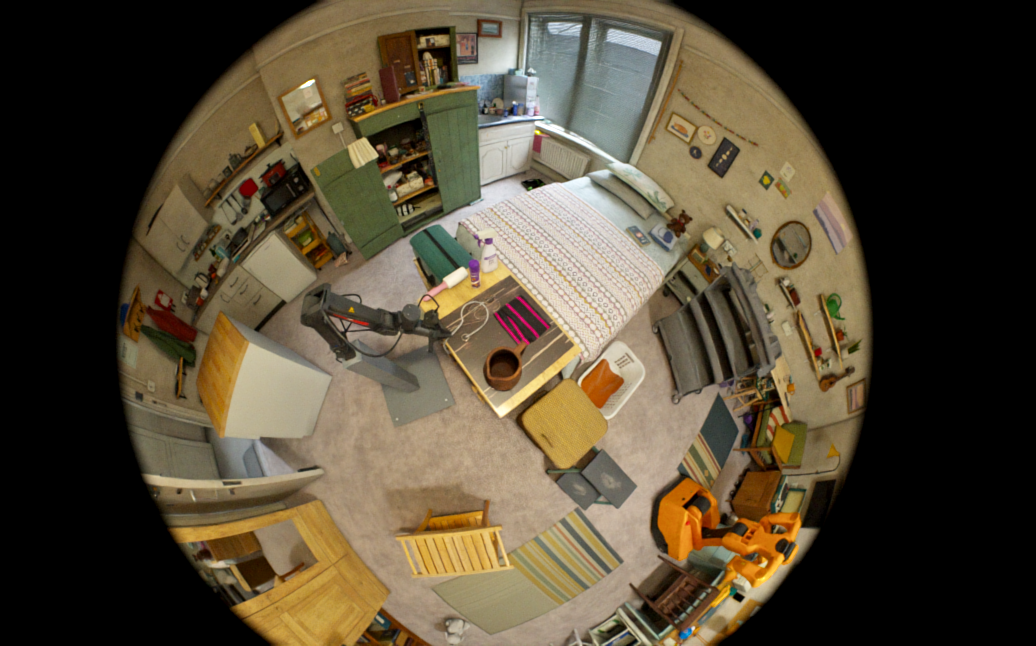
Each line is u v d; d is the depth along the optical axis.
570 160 2.030
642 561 0.990
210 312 0.982
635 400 1.547
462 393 1.577
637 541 1.089
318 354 1.661
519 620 0.819
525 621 0.810
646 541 1.074
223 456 1.103
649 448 1.397
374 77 0.800
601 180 1.585
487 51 1.079
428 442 1.444
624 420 1.493
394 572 1.003
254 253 1.143
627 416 1.503
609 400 1.489
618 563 1.018
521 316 0.868
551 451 0.942
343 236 2.201
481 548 0.832
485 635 0.725
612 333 1.158
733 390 1.518
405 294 1.874
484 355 0.830
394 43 0.501
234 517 0.459
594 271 1.263
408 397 1.545
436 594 0.941
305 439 1.376
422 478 1.345
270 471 1.199
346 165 1.099
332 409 1.493
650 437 1.430
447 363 1.656
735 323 1.018
